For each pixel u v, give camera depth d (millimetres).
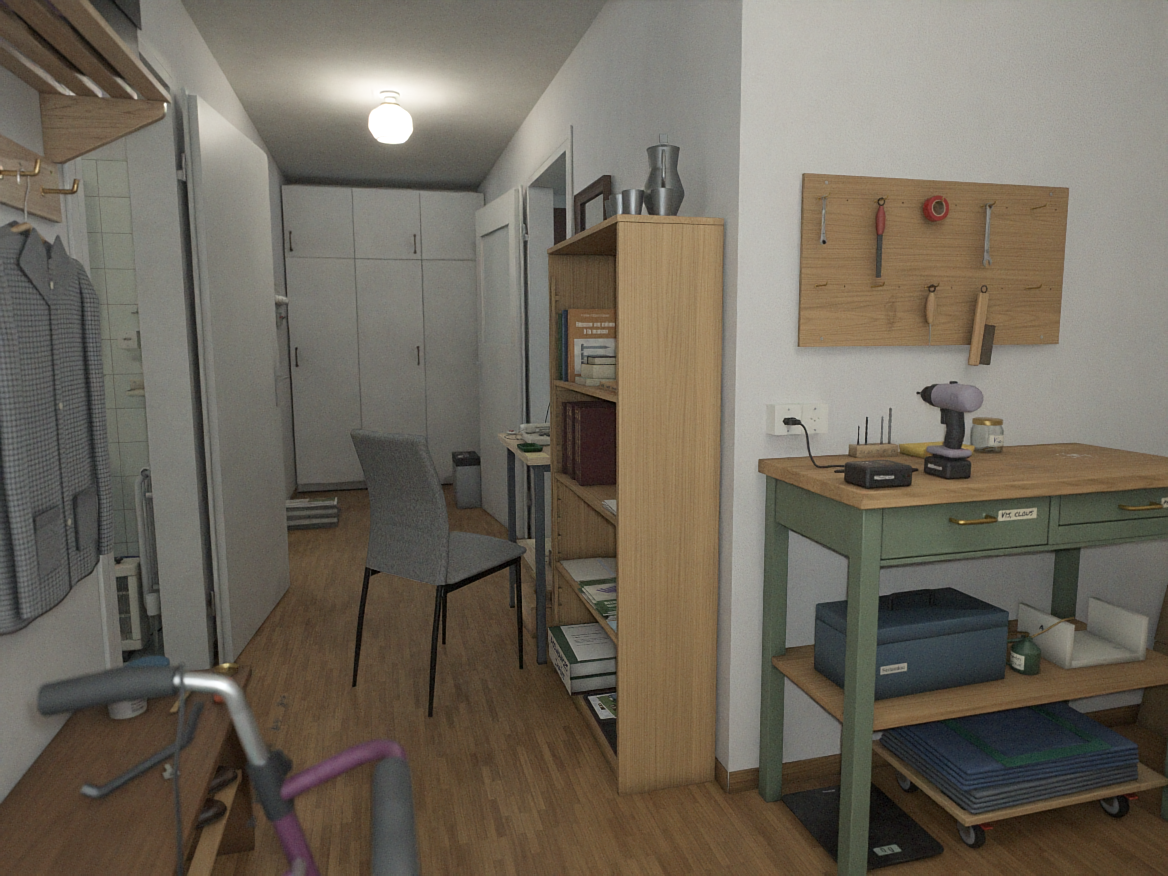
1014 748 1861
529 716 2473
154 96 1586
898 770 2066
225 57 3372
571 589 2771
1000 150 2044
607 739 2178
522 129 4472
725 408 1986
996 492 1617
